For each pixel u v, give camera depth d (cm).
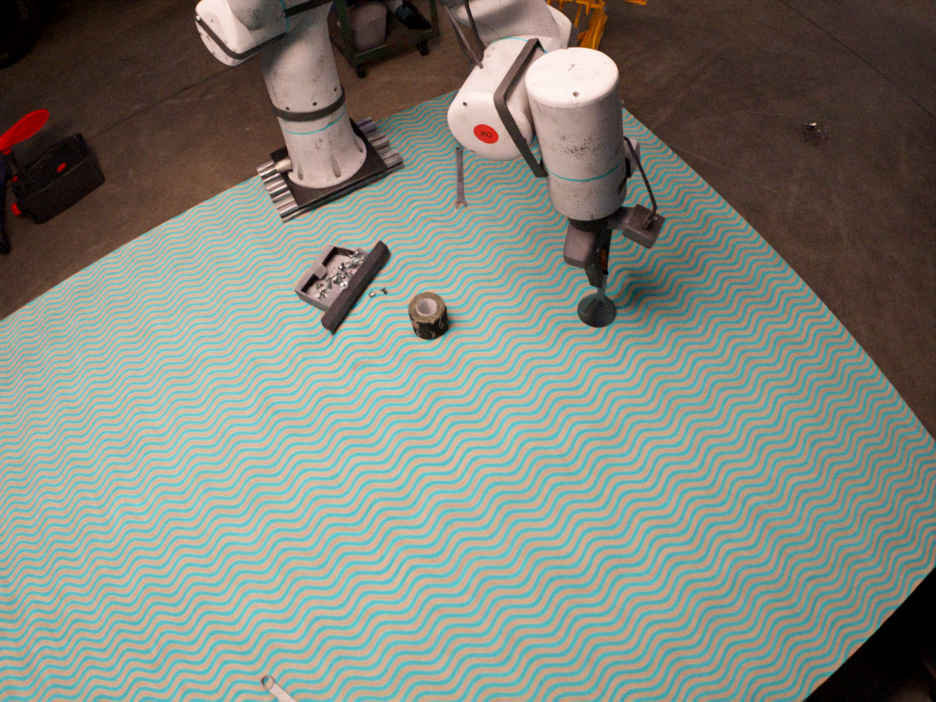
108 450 88.9
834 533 77.8
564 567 78.5
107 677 70.5
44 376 96.4
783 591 74.4
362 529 82.2
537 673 71.6
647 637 73.1
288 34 85.1
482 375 93.4
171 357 97.2
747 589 75.1
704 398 89.9
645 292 99.8
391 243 107.0
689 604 74.8
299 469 86.8
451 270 103.5
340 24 222.4
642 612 74.8
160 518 83.2
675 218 107.7
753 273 101.1
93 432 90.5
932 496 78.7
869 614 71.0
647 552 78.9
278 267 105.6
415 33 250.5
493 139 66.3
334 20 261.6
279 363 95.8
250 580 78.6
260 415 91.4
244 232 110.3
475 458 86.9
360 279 99.5
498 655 73.0
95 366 97.0
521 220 108.5
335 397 92.5
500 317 98.5
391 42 241.1
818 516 79.3
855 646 69.0
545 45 66.7
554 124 60.5
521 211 109.5
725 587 75.6
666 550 78.8
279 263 106.0
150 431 90.4
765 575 75.8
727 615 73.6
